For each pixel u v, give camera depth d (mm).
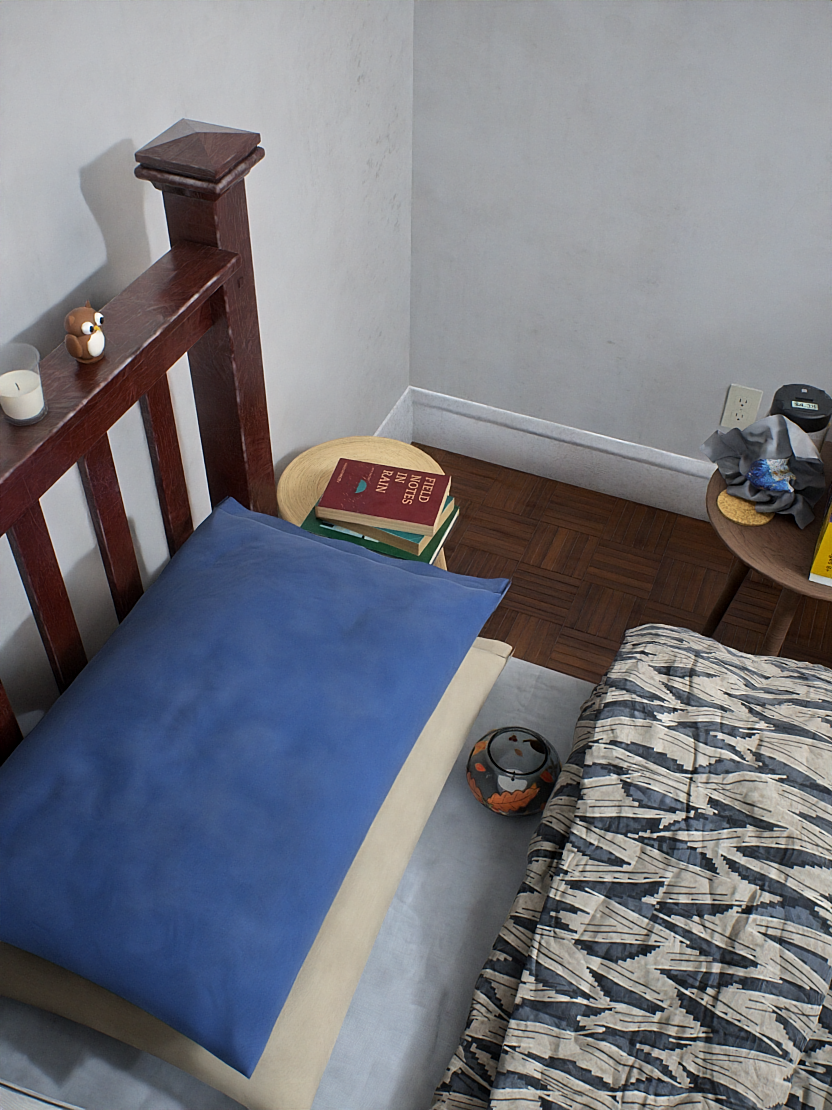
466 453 2828
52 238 1341
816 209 2097
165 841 1065
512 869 1330
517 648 2369
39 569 1231
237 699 1174
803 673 1363
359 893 1195
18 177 1256
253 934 1029
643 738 1213
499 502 2706
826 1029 1111
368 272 2316
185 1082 1150
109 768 1122
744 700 1272
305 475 2067
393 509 1885
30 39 1212
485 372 2658
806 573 1724
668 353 2426
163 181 1282
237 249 1382
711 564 2559
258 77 1682
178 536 1515
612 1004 1110
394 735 1193
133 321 1222
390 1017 1201
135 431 1639
